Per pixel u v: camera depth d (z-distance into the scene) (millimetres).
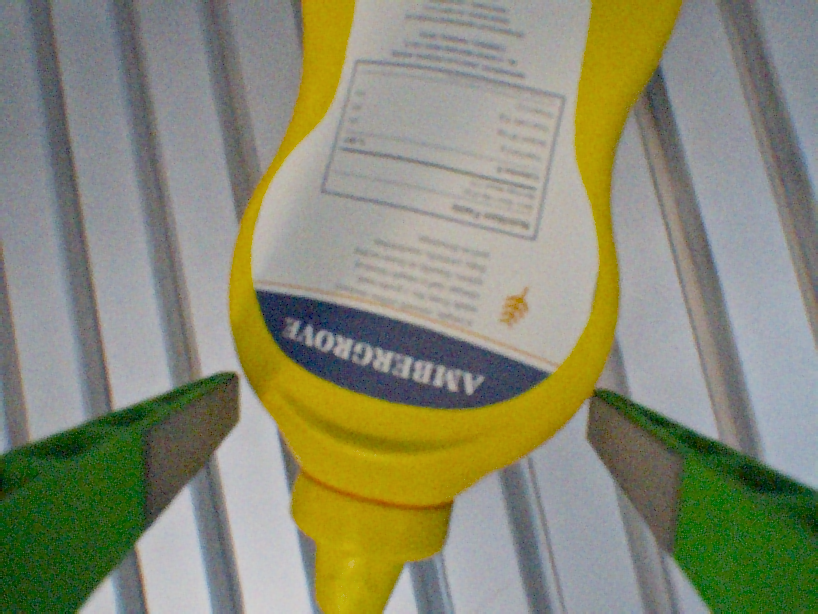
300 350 130
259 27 193
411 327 125
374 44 133
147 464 99
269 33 193
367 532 129
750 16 176
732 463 94
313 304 131
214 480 197
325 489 133
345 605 139
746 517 78
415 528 132
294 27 192
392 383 124
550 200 125
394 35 131
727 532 83
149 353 190
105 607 186
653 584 177
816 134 168
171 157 194
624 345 171
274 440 183
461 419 123
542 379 125
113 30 201
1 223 201
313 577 181
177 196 193
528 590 171
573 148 125
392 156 129
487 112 127
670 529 99
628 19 127
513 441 124
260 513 182
